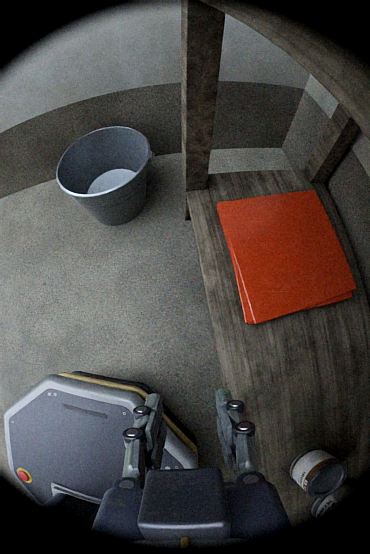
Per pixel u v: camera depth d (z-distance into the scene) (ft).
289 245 2.008
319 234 2.052
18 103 1.653
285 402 1.691
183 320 2.448
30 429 1.301
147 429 0.482
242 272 1.928
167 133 2.742
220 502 0.190
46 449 1.259
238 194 2.258
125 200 2.280
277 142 3.101
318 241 2.029
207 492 0.211
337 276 1.930
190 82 1.148
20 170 2.594
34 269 2.584
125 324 2.423
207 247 2.084
